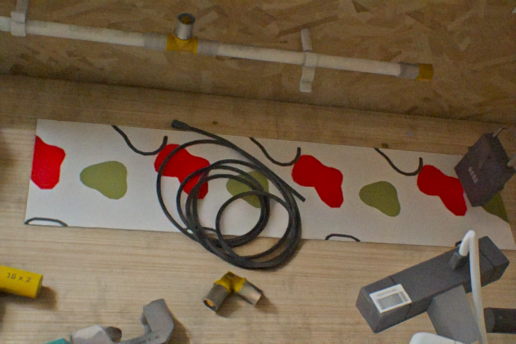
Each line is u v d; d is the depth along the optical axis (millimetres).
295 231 881
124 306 786
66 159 867
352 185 951
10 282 744
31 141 871
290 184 928
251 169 926
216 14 856
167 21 861
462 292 538
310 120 999
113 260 812
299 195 914
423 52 941
